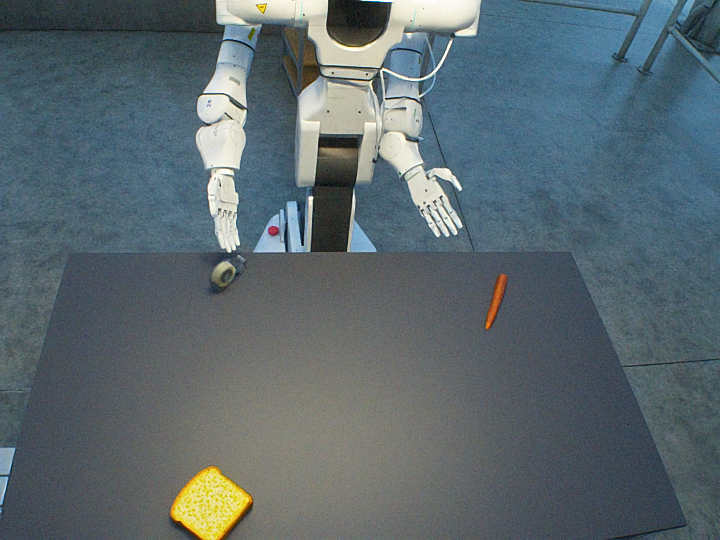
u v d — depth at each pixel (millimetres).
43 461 929
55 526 862
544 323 1273
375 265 1326
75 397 1015
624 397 1165
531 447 1065
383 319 1225
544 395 1146
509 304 1297
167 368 1082
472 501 982
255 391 1074
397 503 965
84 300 1159
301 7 984
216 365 1100
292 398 1075
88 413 999
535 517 974
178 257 1268
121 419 1001
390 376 1134
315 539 908
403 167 1322
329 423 1050
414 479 998
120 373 1061
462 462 1030
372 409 1080
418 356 1173
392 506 961
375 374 1132
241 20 1015
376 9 1037
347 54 1085
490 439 1067
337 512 942
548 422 1105
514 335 1240
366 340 1184
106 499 904
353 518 939
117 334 1116
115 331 1120
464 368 1167
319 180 1371
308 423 1045
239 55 1225
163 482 937
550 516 978
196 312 1176
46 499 888
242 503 907
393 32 1052
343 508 948
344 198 1435
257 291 1233
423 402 1103
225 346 1131
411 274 1321
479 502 982
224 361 1109
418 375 1143
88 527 870
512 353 1207
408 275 1318
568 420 1113
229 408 1044
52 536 851
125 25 3423
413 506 965
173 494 926
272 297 1227
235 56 1221
